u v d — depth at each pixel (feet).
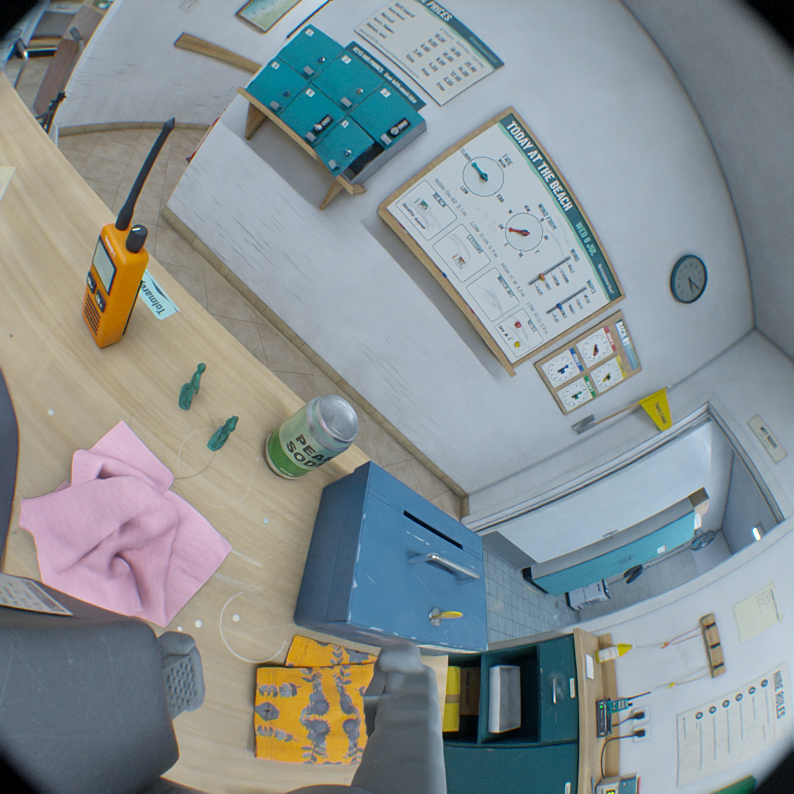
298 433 1.074
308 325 6.184
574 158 3.685
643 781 1.230
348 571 0.920
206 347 1.229
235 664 0.694
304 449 1.081
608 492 6.498
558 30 2.284
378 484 1.208
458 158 4.015
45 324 0.645
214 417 1.120
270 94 3.001
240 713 0.592
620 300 4.859
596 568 8.462
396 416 7.299
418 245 4.933
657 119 2.768
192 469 0.952
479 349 6.047
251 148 4.143
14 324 0.532
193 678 0.262
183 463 0.934
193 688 0.254
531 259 4.813
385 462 6.963
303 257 5.353
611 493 6.518
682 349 5.199
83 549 0.483
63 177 0.760
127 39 2.008
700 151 2.779
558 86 2.980
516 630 7.484
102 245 0.607
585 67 2.616
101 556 0.511
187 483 0.913
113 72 2.561
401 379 6.688
